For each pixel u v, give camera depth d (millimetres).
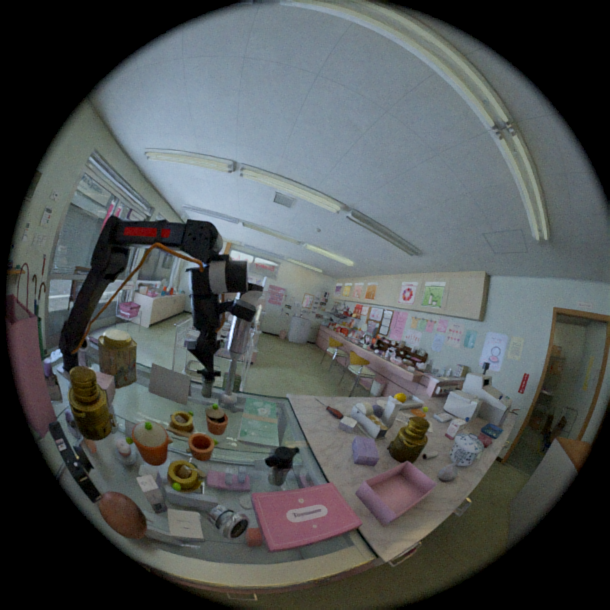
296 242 3587
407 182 1214
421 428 389
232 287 306
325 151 1154
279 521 156
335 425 544
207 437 284
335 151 1129
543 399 1557
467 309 2173
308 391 2693
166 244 257
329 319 6344
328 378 3502
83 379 126
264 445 360
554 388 1359
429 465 355
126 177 1201
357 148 1036
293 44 248
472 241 1547
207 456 250
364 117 734
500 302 1800
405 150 895
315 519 173
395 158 1009
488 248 1483
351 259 3917
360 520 174
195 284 281
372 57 284
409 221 1782
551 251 751
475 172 748
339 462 366
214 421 353
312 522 165
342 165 1277
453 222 1432
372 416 560
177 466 183
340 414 586
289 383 2792
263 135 1049
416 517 175
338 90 566
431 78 284
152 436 179
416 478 285
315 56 334
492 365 1717
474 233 1401
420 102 475
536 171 341
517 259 1288
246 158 1372
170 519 78
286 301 6071
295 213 2453
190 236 266
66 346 152
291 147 1171
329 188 1671
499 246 1325
